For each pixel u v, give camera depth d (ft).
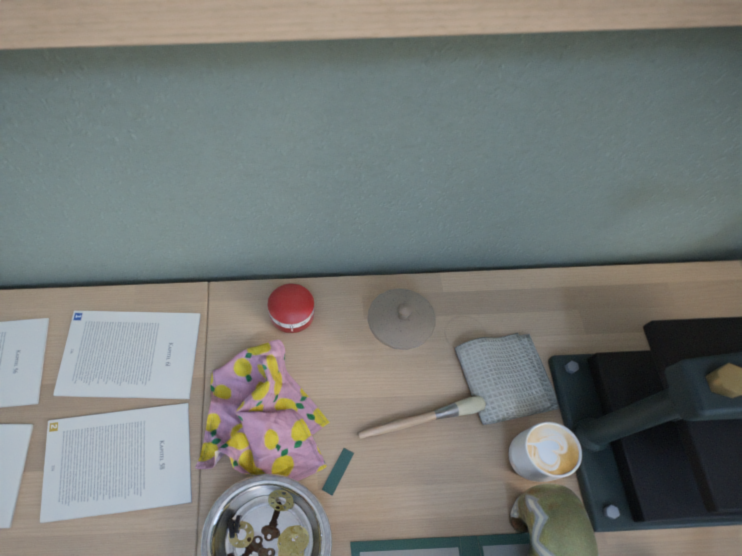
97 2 0.694
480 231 2.262
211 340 2.289
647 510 1.847
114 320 2.315
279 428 2.039
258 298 2.378
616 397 2.023
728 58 1.482
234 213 2.057
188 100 1.530
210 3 0.703
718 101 1.631
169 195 1.934
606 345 2.279
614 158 1.858
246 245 2.279
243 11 0.715
